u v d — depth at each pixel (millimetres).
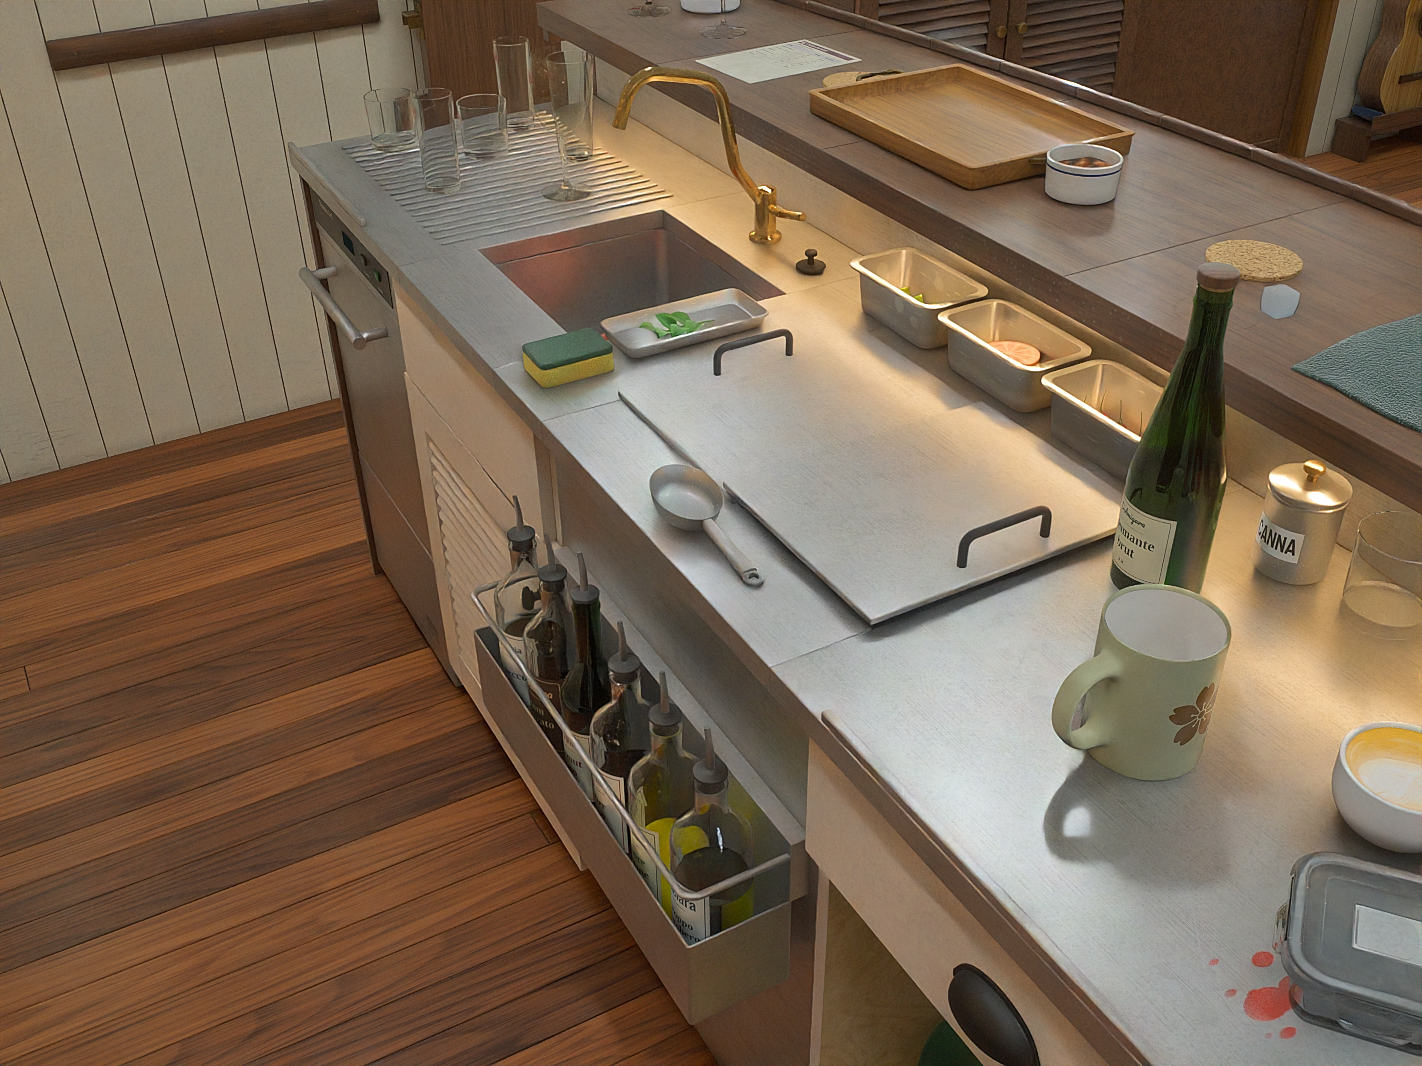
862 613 1234
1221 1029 890
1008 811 1054
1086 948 946
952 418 1516
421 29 3073
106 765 2400
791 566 1323
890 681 1182
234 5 2916
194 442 3322
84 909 2133
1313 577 1281
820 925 1346
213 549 2946
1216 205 1596
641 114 2429
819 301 1814
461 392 1868
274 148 3108
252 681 2584
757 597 1284
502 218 2074
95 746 2441
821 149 1773
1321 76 4713
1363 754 1016
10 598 2810
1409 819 966
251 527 3013
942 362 1667
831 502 1380
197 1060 1908
